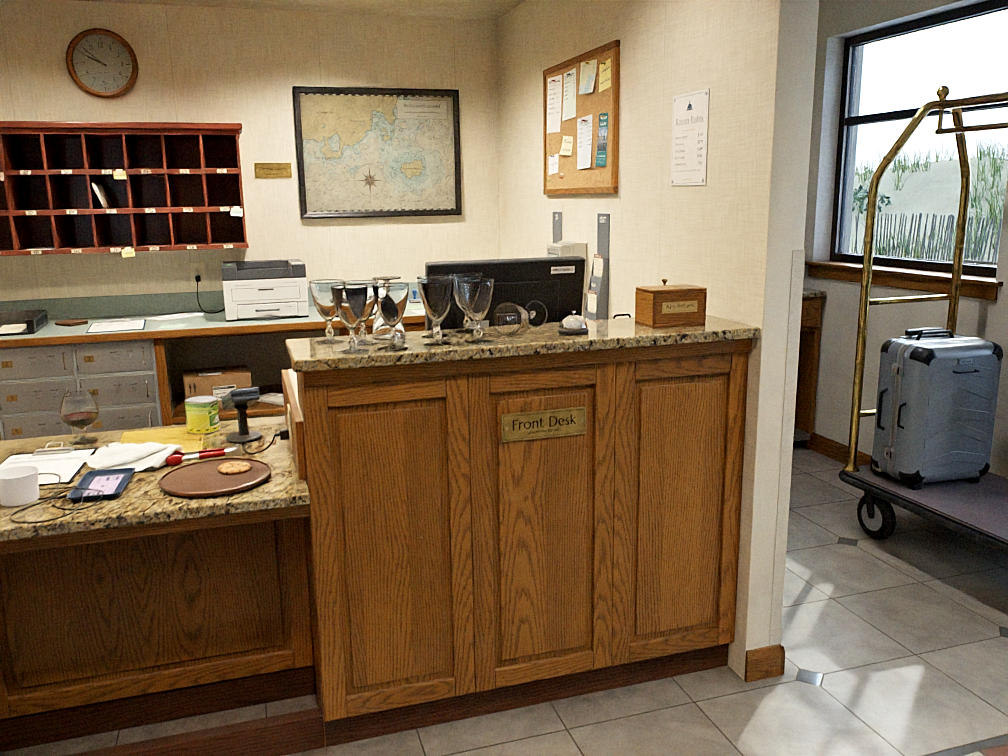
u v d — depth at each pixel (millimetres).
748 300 2348
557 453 2246
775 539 2454
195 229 4074
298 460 2095
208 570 2319
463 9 4045
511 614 2304
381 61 4183
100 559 2226
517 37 4022
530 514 2259
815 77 4510
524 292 2469
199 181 4036
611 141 3084
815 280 4642
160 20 3857
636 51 2870
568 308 2539
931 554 3378
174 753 2127
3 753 2248
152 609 2295
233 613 2365
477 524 2213
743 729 2298
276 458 2284
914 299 3496
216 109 4003
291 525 2360
